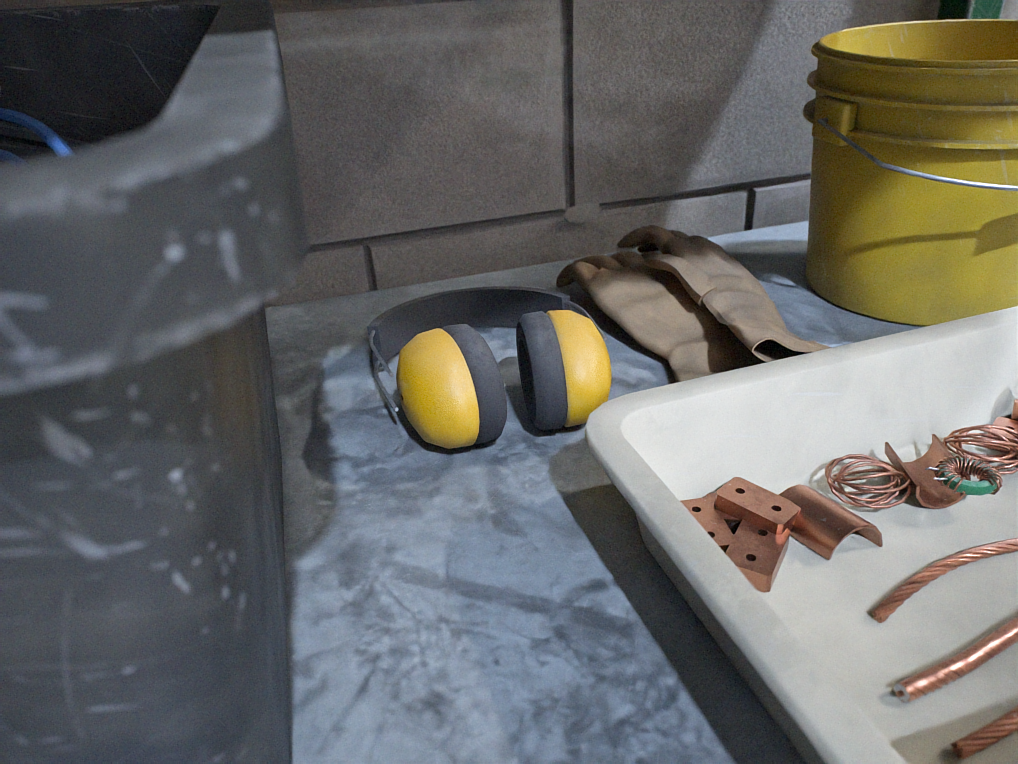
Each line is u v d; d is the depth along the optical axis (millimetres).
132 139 151
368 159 714
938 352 473
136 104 447
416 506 472
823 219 662
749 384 438
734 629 292
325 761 331
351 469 508
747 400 441
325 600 410
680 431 433
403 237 762
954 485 425
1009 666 352
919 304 626
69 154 143
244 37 285
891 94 566
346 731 343
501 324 670
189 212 139
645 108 767
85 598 189
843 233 642
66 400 162
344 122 694
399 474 500
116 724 213
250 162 150
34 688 199
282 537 431
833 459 460
